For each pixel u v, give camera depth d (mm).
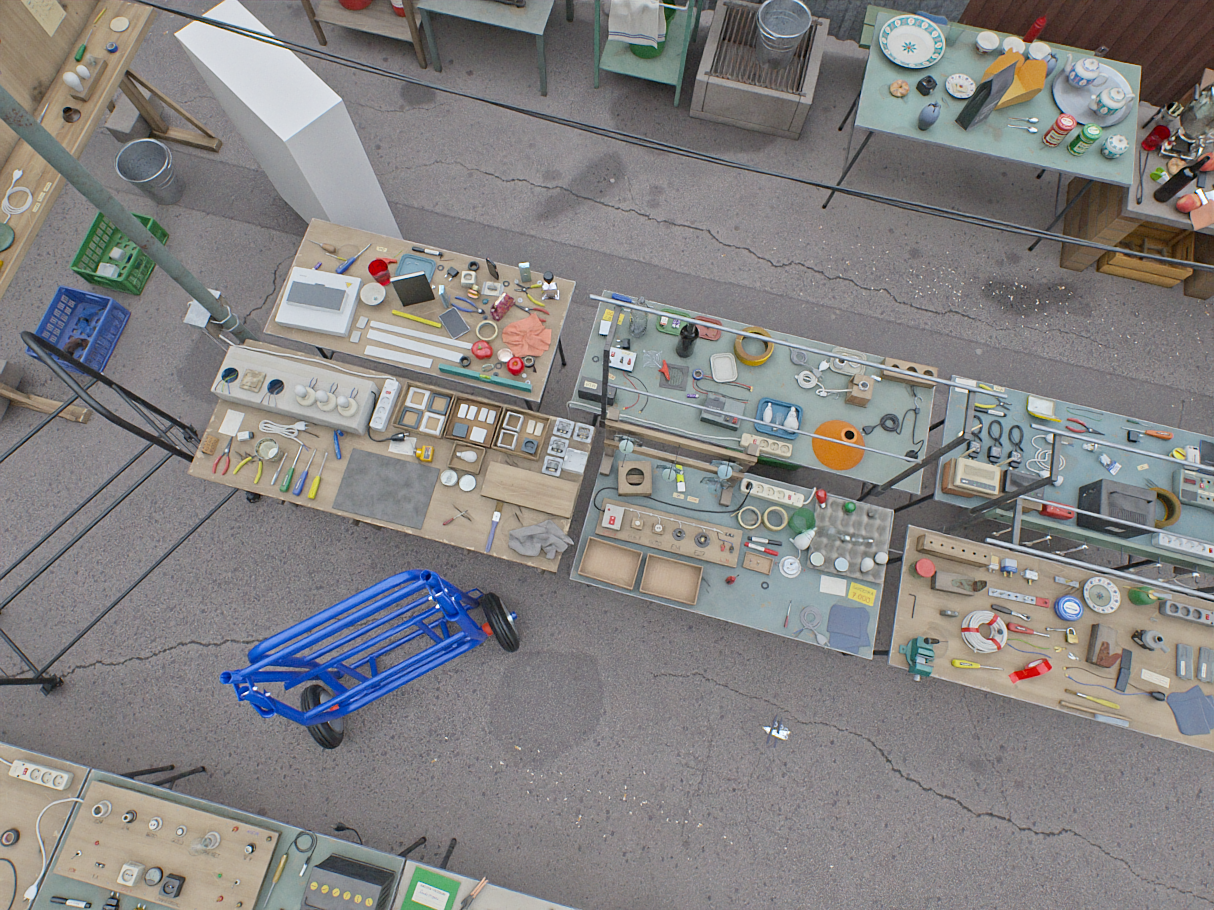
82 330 3933
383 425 2931
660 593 2889
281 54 3141
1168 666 2852
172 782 3114
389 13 4366
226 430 2952
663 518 2955
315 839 2643
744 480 2984
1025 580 2937
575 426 2977
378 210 3751
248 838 2600
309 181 3272
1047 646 2866
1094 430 3110
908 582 2928
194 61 3263
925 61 3616
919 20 3672
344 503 2871
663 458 2786
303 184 3397
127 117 4165
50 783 2654
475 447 2923
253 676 2579
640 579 2907
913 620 2887
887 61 3647
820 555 2887
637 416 3099
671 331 3199
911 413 3119
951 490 2990
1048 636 2868
